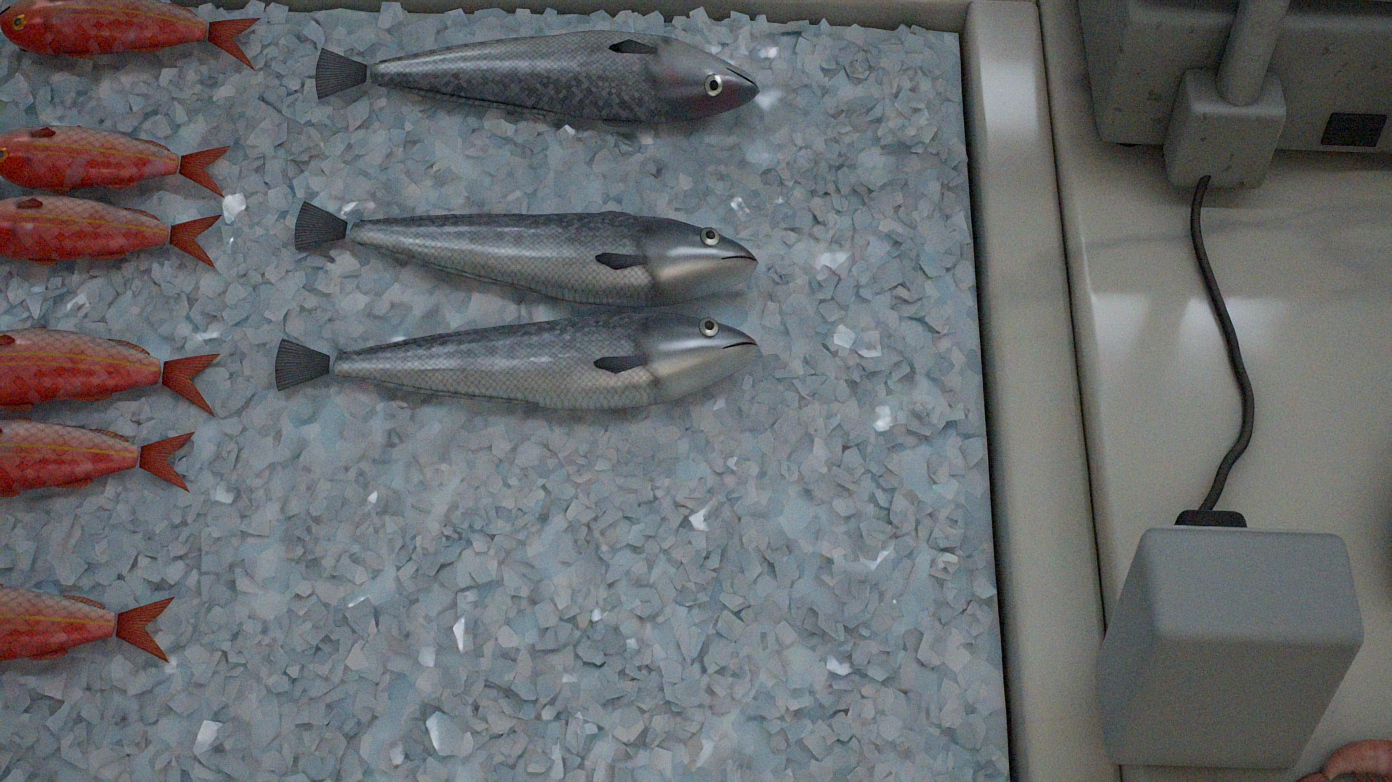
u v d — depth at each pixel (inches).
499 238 40.96
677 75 42.84
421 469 39.40
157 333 40.88
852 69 44.89
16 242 40.74
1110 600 37.38
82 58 43.58
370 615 37.78
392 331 41.00
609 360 39.15
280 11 45.49
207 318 41.04
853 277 42.26
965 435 40.81
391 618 37.83
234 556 38.31
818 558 39.03
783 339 41.19
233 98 44.01
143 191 42.71
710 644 37.99
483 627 37.88
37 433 38.51
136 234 41.26
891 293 42.15
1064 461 39.40
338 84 43.69
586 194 42.94
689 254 40.38
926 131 44.18
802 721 37.21
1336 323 40.64
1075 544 38.43
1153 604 31.59
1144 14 39.98
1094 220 41.98
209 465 39.30
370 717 36.93
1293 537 32.33
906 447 40.32
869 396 40.68
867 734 37.09
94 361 39.46
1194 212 41.47
